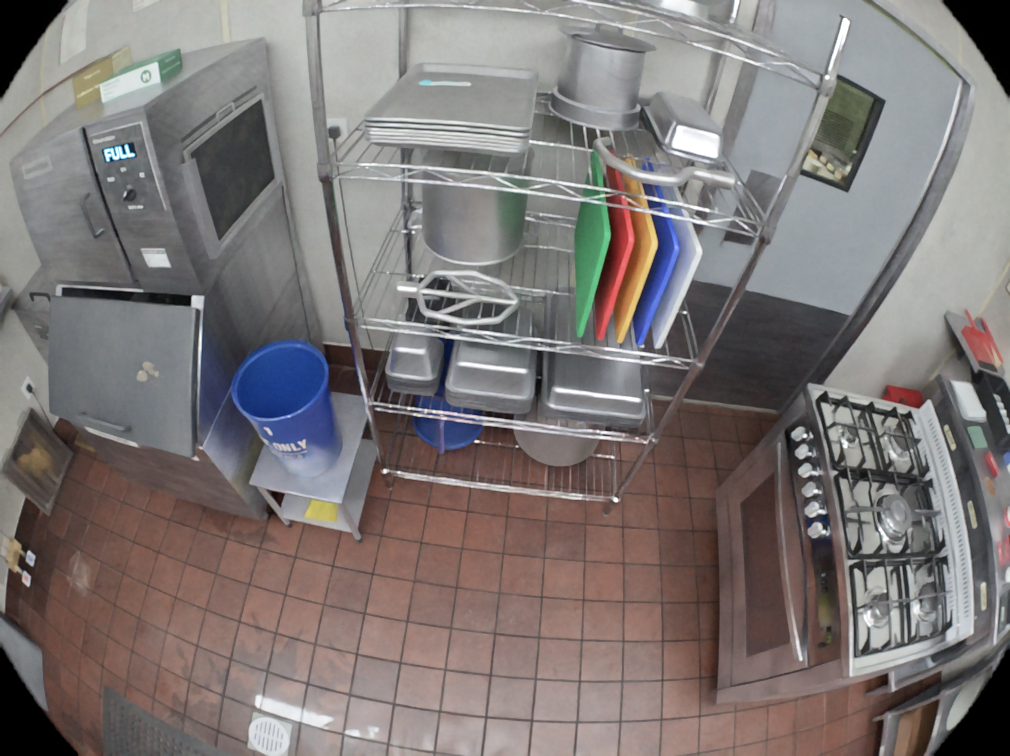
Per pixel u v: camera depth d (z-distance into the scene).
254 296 1.387
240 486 1.406
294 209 1.593
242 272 1.287
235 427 1.356
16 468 1.289
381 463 1.702
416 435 2.063
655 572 1.743
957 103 0.858
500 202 1.177
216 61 0.866
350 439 1.564
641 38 1.058
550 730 1.332
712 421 2.247
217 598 1.483
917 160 1.128
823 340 1.873
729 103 1.159
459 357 1.351
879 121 1.079
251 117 1.103
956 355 1.686
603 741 1.306
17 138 0.938
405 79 1.011
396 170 1.461
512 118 0.906
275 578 1.582
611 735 1.321
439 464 1.982
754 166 1.336
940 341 1.696
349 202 1.565
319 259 1.771
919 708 0.977
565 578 1.711
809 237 1.498
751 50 1.005
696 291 1.771
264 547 1.654
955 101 0.860
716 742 1.280
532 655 1.512
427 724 1.314
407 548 1.735
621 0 0.979
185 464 1.285
